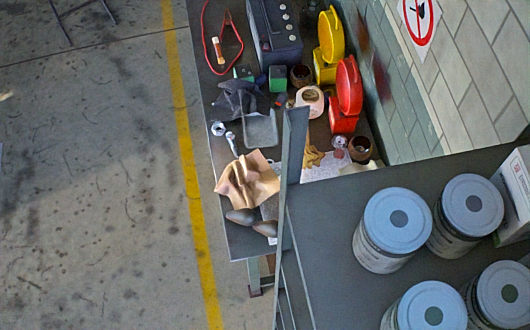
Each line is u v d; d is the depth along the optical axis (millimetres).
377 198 740
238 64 2121
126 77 3141
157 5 3404
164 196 2791
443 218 741
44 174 2855
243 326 2485
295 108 671
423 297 677
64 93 3099
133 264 2625
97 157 2899
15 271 2602
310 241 843
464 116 1231
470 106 1189
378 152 2005
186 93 3080
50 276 2593
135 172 2855
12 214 2747
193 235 2694
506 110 1028
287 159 730
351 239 843
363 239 755
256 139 1964
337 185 886
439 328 658
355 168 1886
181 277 2596
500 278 685
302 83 2021
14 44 3294
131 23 3338
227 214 1807
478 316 686
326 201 873
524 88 943
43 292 2555
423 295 678
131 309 2522
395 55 1617
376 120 1953
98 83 3126
